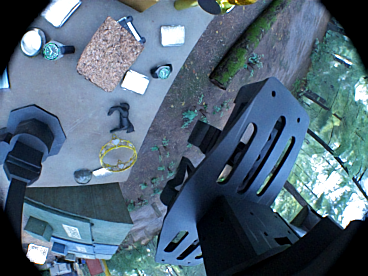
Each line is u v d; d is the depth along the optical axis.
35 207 0.306
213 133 0.073
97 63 0.210
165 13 0.253
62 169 0.364
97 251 0.918
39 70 0.159
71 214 0.419
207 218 0.054
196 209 0.056
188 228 0.060
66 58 0.192
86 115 0.324
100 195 0.600
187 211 0.056
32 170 0.177
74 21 0.147
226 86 1.650
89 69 0.207
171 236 0.061
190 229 0.061
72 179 0.423
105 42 0.188
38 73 0.160
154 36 0.290
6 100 0.120
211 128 0.080
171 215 0.055
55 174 0.350
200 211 0.057
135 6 0.188
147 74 0.367
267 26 1.241
